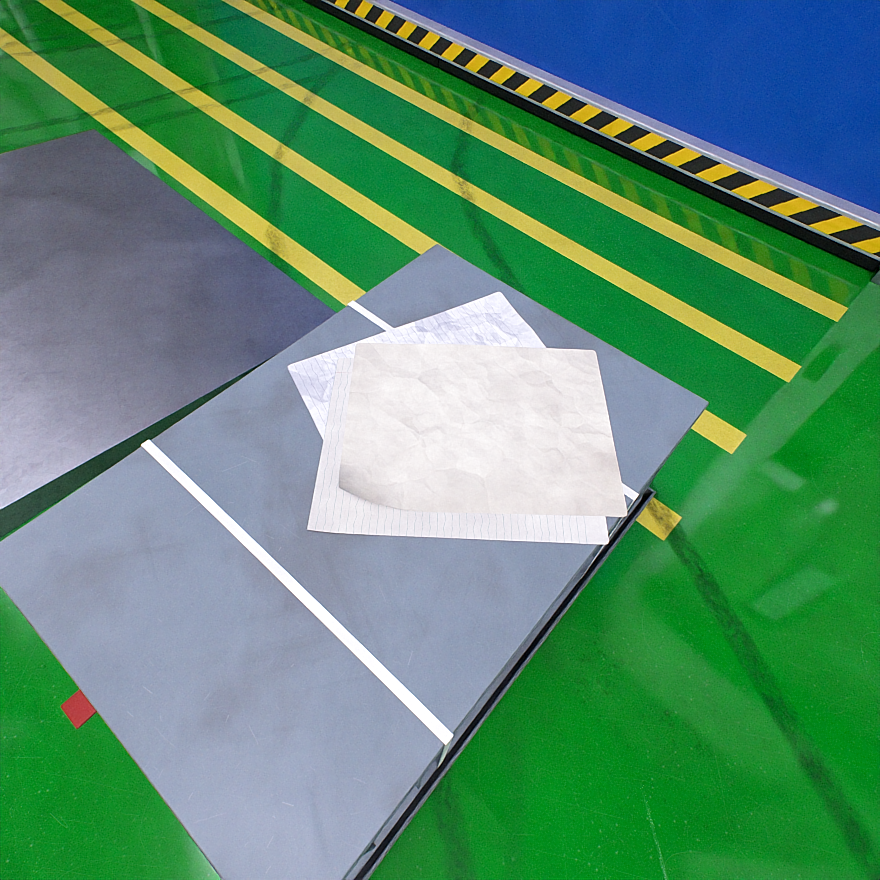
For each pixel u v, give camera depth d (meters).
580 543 0.520
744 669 0.829
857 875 0.703
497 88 1.723
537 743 0.765
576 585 0.733
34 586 0.482
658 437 0.591
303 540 0.512
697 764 0.760
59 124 1.563
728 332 1.215
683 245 1.376
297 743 0.423
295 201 1.420
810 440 1.063
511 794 0.732
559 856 0.699
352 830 0.395
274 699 0.439
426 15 1.793
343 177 1.485
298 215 1.389
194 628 0.466
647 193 1.492
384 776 0.413
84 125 1.566
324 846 0.390
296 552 0.506
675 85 1.419
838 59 1.187
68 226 1.294
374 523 0.523
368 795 0.406
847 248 1.340
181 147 1.530
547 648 0.834
